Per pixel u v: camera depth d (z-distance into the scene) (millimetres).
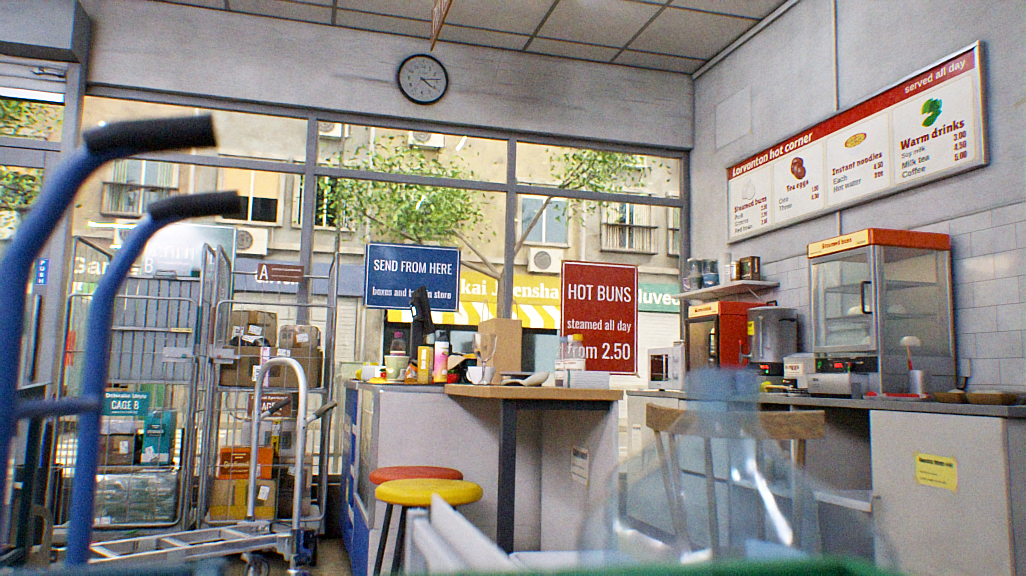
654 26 4740
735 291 4629
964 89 3171
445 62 5001
